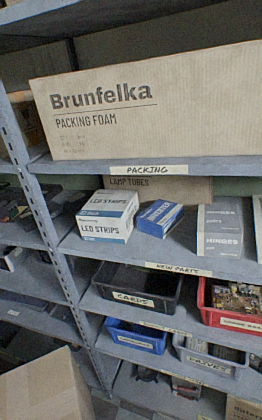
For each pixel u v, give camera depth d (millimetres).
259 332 808
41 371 1182
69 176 1316
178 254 768
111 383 1494
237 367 916
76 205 1155
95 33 913
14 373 1193
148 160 617
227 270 684
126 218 850
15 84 1145
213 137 553
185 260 741
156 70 521
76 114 633
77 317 1105
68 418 1006
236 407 1124
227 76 486
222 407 1313
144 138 606
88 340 1184
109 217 810
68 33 802
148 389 1436
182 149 590
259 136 522
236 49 460
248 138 531
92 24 718
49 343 1776
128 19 736
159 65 514
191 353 1000
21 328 1919
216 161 548
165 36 841
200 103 526
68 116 643
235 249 702
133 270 1171
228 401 1126
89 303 1049
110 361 1604
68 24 659
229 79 487
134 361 1134
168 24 820
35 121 948
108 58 942
